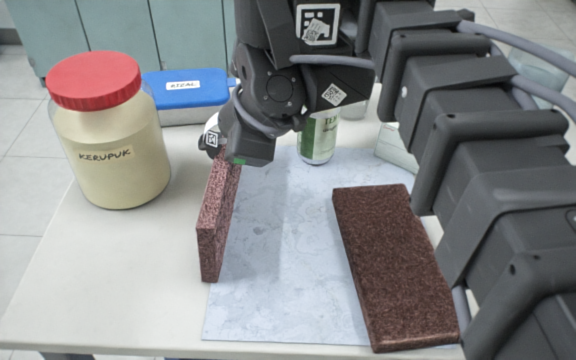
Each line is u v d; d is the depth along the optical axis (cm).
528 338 13.7
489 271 16.2
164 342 53.9
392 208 66.7
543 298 13.0
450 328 53.3
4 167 177.0
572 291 12.9
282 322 55.8
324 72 33.6
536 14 290.3
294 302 57.8
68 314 56.1
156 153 66.0
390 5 27.8
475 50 23.3
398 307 55.1
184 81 84.0
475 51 23.3
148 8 185.4
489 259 16.1
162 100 79.5
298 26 31.9
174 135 81.4
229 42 195.1
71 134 59.9
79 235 64.8
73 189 71.2
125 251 63.1
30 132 192.6
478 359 15.9
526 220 15.1
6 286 139.5
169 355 54.6
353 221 64.6
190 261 62.1
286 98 34.9
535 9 295.8
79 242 64.0
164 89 82.0
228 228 64.8
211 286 59.1
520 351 14.2
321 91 34.0
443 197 19.5
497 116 18.1
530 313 13.6
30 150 184.5
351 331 55.2
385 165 76.8
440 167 18.9
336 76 33.8
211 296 58.1
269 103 34.5
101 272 60.5
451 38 23.1
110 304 57.2
